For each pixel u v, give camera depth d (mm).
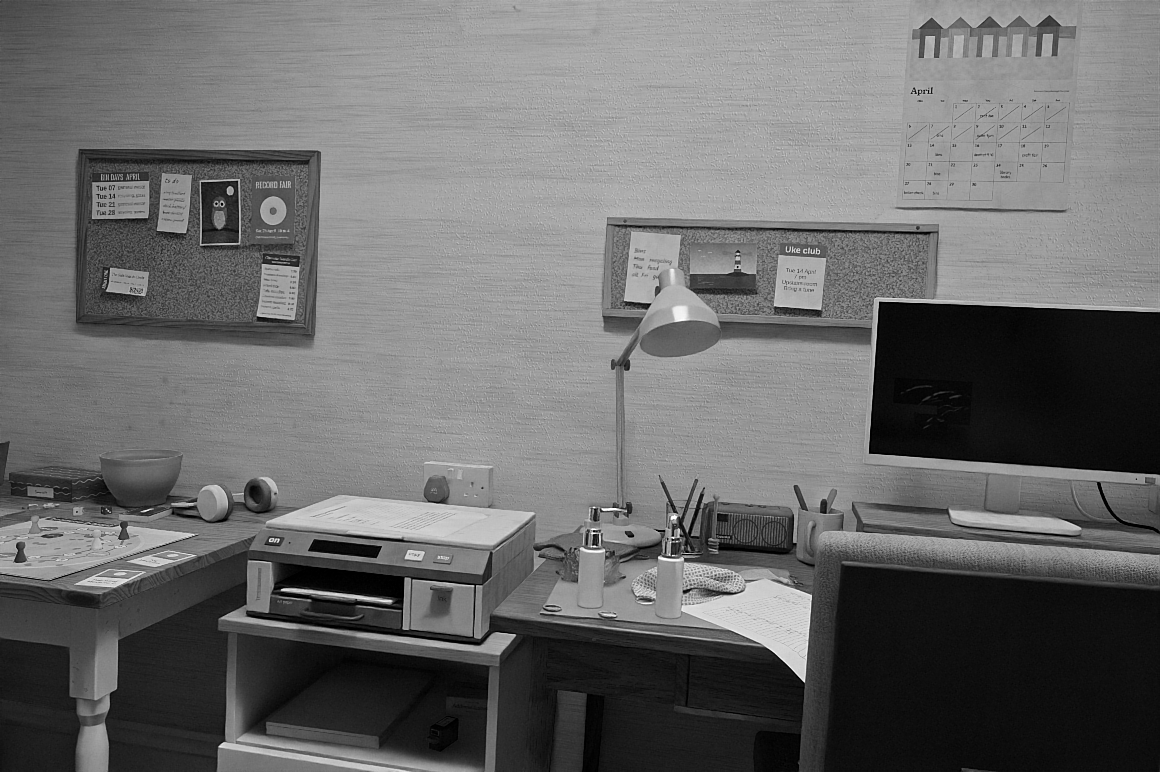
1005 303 1522
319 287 1966
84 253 2065
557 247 1852
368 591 1511
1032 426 1521
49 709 2151
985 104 1668
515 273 1873
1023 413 1523
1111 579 977
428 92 1894
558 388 1865
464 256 1894
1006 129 1663
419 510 1723
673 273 1487
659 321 1414
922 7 1683
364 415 1957
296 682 1749
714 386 1799
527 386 1879
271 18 1960
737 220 1757
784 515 1658
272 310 1973
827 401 1755
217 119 1998
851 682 1024
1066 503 1675
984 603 991
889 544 1012
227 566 1687
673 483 1825
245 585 2036
